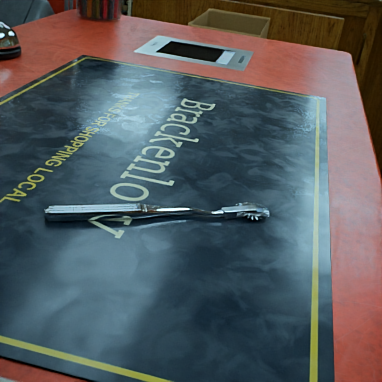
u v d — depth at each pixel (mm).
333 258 409
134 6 1630
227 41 1089
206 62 909
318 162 572
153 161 524
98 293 338
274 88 817
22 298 325
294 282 373
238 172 525
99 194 452
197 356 299
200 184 491
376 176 561
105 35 1004
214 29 1255
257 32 1514
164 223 423
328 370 302
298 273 383
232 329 323
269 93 784
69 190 452
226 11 1505
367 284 384
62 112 614
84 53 868
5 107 606
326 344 321
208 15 1515
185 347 305
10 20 1672
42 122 580
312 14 1527
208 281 362
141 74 792
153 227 415
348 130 682
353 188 527
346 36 2251
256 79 851
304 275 382
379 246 434
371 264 408
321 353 313
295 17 1540
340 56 1090
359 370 307
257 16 1493
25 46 863
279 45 1116
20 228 392
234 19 1510
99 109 637
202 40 1068
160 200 455
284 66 953
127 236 400
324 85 868
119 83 739
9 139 530
